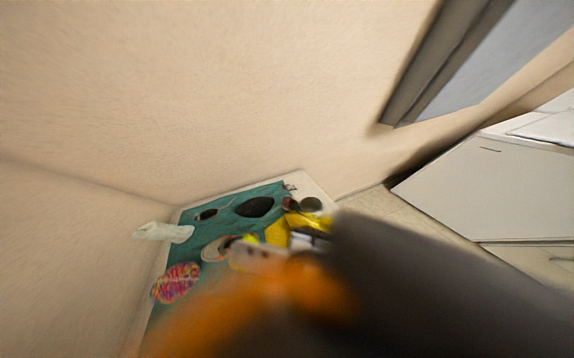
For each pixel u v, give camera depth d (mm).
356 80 299
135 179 297
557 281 630
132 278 250
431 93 308
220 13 157
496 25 206
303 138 393
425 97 321
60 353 158
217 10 155
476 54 241
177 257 296
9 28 121
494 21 205
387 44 259
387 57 281
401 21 235
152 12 141
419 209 1115
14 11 116
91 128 199
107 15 133
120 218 282
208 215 362
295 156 453
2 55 130
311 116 336
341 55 245
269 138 344
